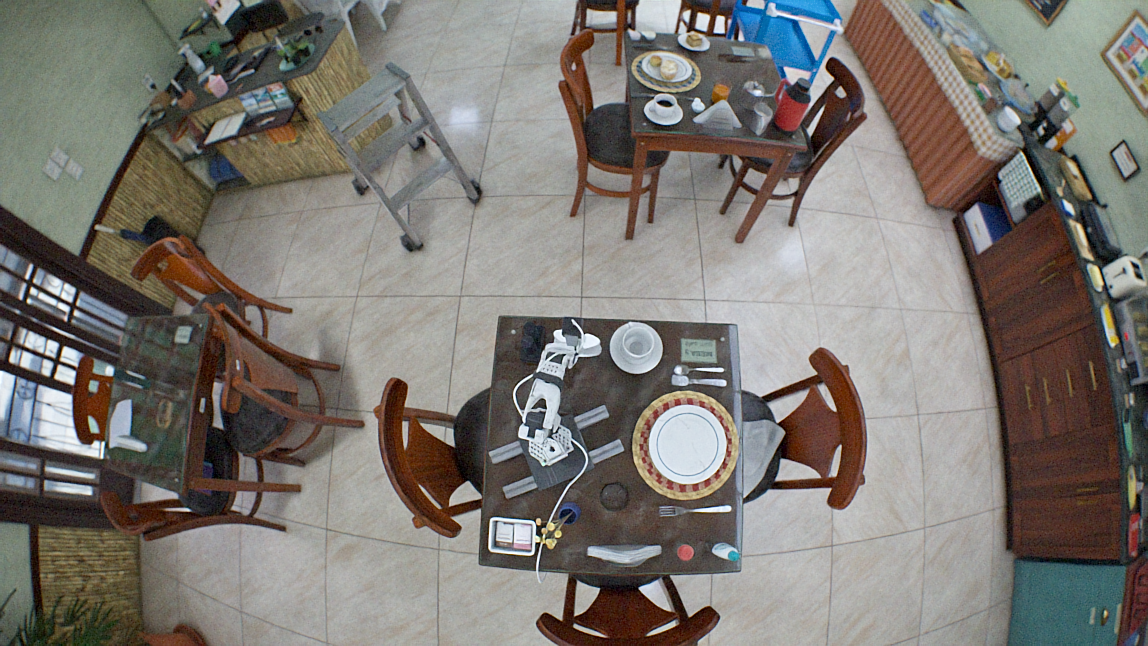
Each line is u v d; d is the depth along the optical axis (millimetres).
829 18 1585
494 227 2185
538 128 2413
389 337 2000
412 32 2865
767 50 1590
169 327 1203
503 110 2476
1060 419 1276
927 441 1770
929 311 2002
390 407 1031
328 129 1511
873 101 2563
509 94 2527
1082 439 1114
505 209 2221
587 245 2139
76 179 1170
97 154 1283
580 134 1629
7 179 694
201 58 1788
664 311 2020
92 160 1256
